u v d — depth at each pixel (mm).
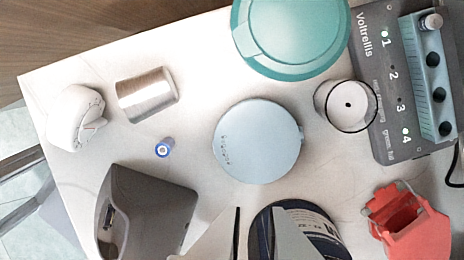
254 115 347
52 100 382
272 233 169
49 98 382
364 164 388
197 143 389
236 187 400
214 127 384
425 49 302
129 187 368
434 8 293
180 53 366
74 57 371
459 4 314
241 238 415
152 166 397
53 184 1174
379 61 336
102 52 368
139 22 681
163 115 383
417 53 308
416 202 371
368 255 416
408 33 311
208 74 371
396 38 330
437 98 332
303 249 150
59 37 544
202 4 742
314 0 210
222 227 172
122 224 370
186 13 775
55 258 1418
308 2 211
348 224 406
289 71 231
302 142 362
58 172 403
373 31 329
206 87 374
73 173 403
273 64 230
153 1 566
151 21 716
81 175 403
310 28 214
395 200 385
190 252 149
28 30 442
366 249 414
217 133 356
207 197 404
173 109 381
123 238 352
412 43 311
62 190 408
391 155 358
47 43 547
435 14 277
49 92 380
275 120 348
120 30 683
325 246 294
